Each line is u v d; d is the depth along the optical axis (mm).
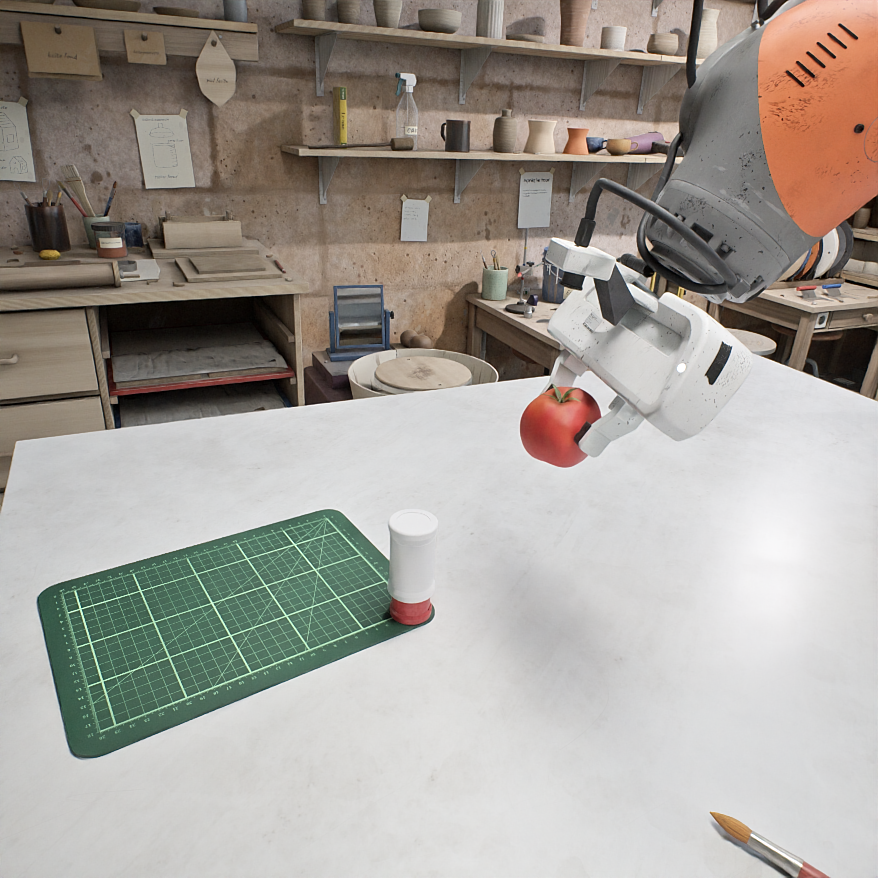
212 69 1902
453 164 2572
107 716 504
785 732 522
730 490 866
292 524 747
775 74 424
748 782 480
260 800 452
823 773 490
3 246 2088
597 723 522
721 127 448
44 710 510
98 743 483
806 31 416
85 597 623
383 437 963
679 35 2748
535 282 2931
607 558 720
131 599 623
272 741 494
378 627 604
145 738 491
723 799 467
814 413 1116
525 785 470
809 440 1018
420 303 2745
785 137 420
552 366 2320
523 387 1166
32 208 1955
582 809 456
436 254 2689
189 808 444
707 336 417
